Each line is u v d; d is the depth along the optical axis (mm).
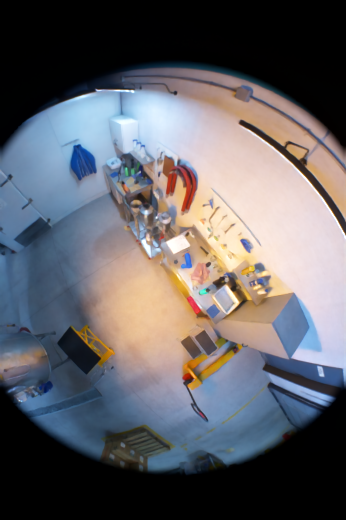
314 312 882
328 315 733
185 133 1056
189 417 1945
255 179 861
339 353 616
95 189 2863
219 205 1353
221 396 2165
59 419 1392
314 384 1062
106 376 2062
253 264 1424
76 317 2317
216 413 2010
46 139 1103
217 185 1237
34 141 969
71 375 1920
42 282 2372
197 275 1918
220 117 675
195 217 1908
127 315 2487
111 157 2340
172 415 1936
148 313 2550
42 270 2443
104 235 2876
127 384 2074
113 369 2133
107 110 1300
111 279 2636
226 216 1361
